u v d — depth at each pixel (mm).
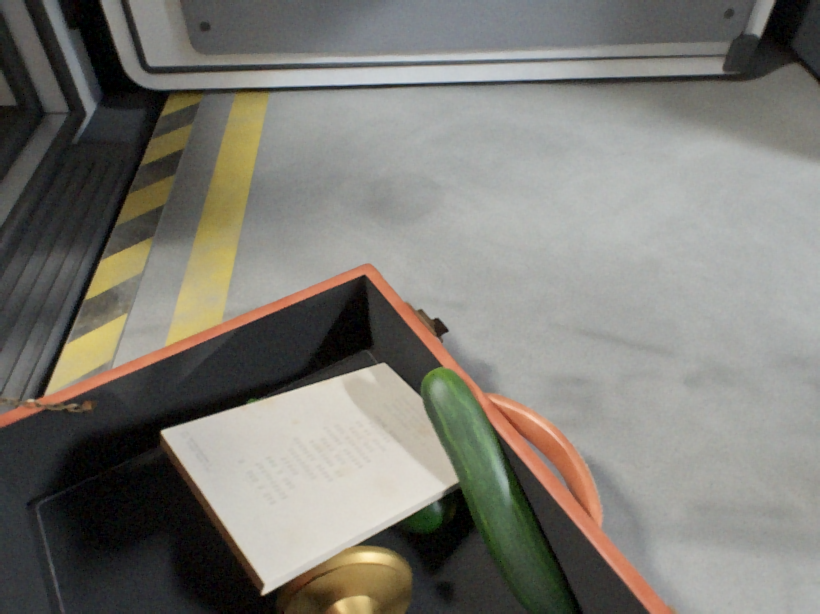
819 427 575
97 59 1173
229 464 417
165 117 925
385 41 905
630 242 743
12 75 873
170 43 903
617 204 791
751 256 727
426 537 494
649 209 784
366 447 466
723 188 812
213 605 460
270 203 793
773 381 609
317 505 410
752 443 564
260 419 458
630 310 671
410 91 977
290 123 916
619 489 535
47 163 839
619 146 876
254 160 854
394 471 454
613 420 580
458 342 642
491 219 772
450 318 664
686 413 585
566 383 608
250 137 892
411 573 429
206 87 953
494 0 873
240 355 541
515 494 442
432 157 859
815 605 472
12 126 881
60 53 868
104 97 1025
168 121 918
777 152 866
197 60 923
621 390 603
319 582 392
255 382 573
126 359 628
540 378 612
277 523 390
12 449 474
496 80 999
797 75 1008
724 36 926
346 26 887
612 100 958
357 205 790
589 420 580
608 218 772
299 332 563
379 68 946
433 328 528
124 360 628
